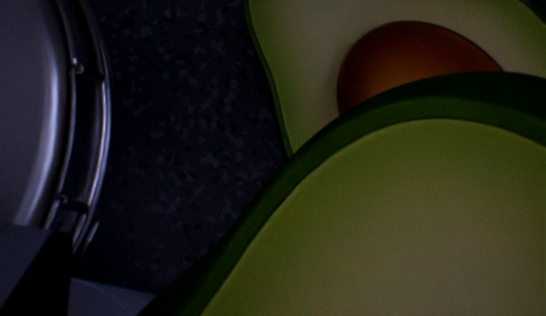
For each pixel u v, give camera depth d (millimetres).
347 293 144
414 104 138
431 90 140
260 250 147
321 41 422
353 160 141
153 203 478
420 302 142
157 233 476
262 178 469
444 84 142
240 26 481
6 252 155
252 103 475
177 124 481
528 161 135
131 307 373
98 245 481
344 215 143
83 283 368
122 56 491
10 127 417
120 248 478
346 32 420
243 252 148
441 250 140
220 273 149
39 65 418
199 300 151
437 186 139
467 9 411
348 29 420
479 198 137
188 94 482
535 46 404
